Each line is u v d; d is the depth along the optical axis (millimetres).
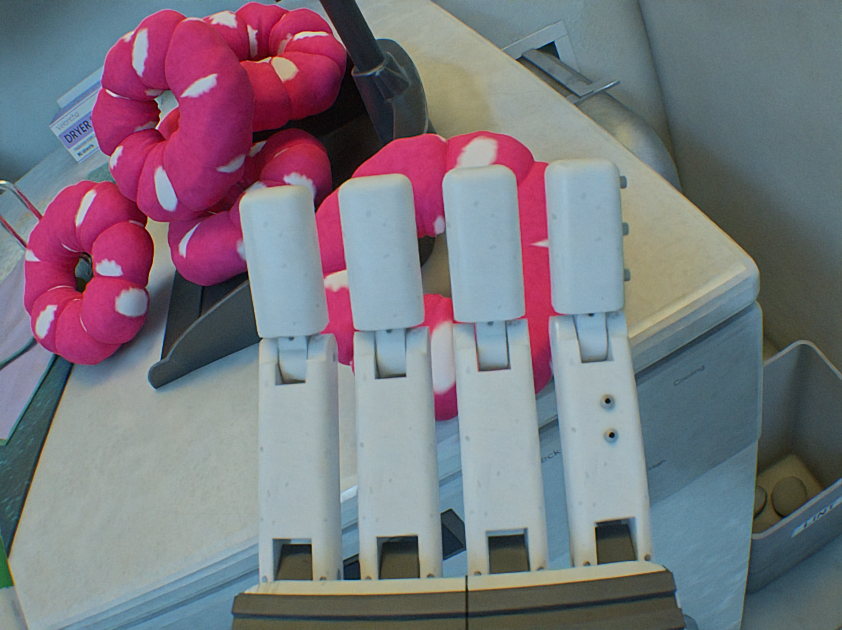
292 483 124
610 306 126
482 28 1014
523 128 360
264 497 123
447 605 98
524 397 125
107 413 350
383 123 344
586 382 124
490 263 125
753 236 1120
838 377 825
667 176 834
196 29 295
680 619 89
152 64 303
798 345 889
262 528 121
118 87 319
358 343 133
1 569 94
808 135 786
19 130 884
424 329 134
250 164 383
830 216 832
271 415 128
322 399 129
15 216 694
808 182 847
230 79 297
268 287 128
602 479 118
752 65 828
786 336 1176
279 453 126
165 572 259
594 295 125
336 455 132
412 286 128
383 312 129
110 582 266
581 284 125
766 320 1239
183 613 276
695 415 289
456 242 125
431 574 116
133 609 264
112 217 351
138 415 336
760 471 1101
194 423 313
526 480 119
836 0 581
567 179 120
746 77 862
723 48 877
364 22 311
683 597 477
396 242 125
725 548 435
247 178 385
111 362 382
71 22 814
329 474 125
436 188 241
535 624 94
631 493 116
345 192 123
